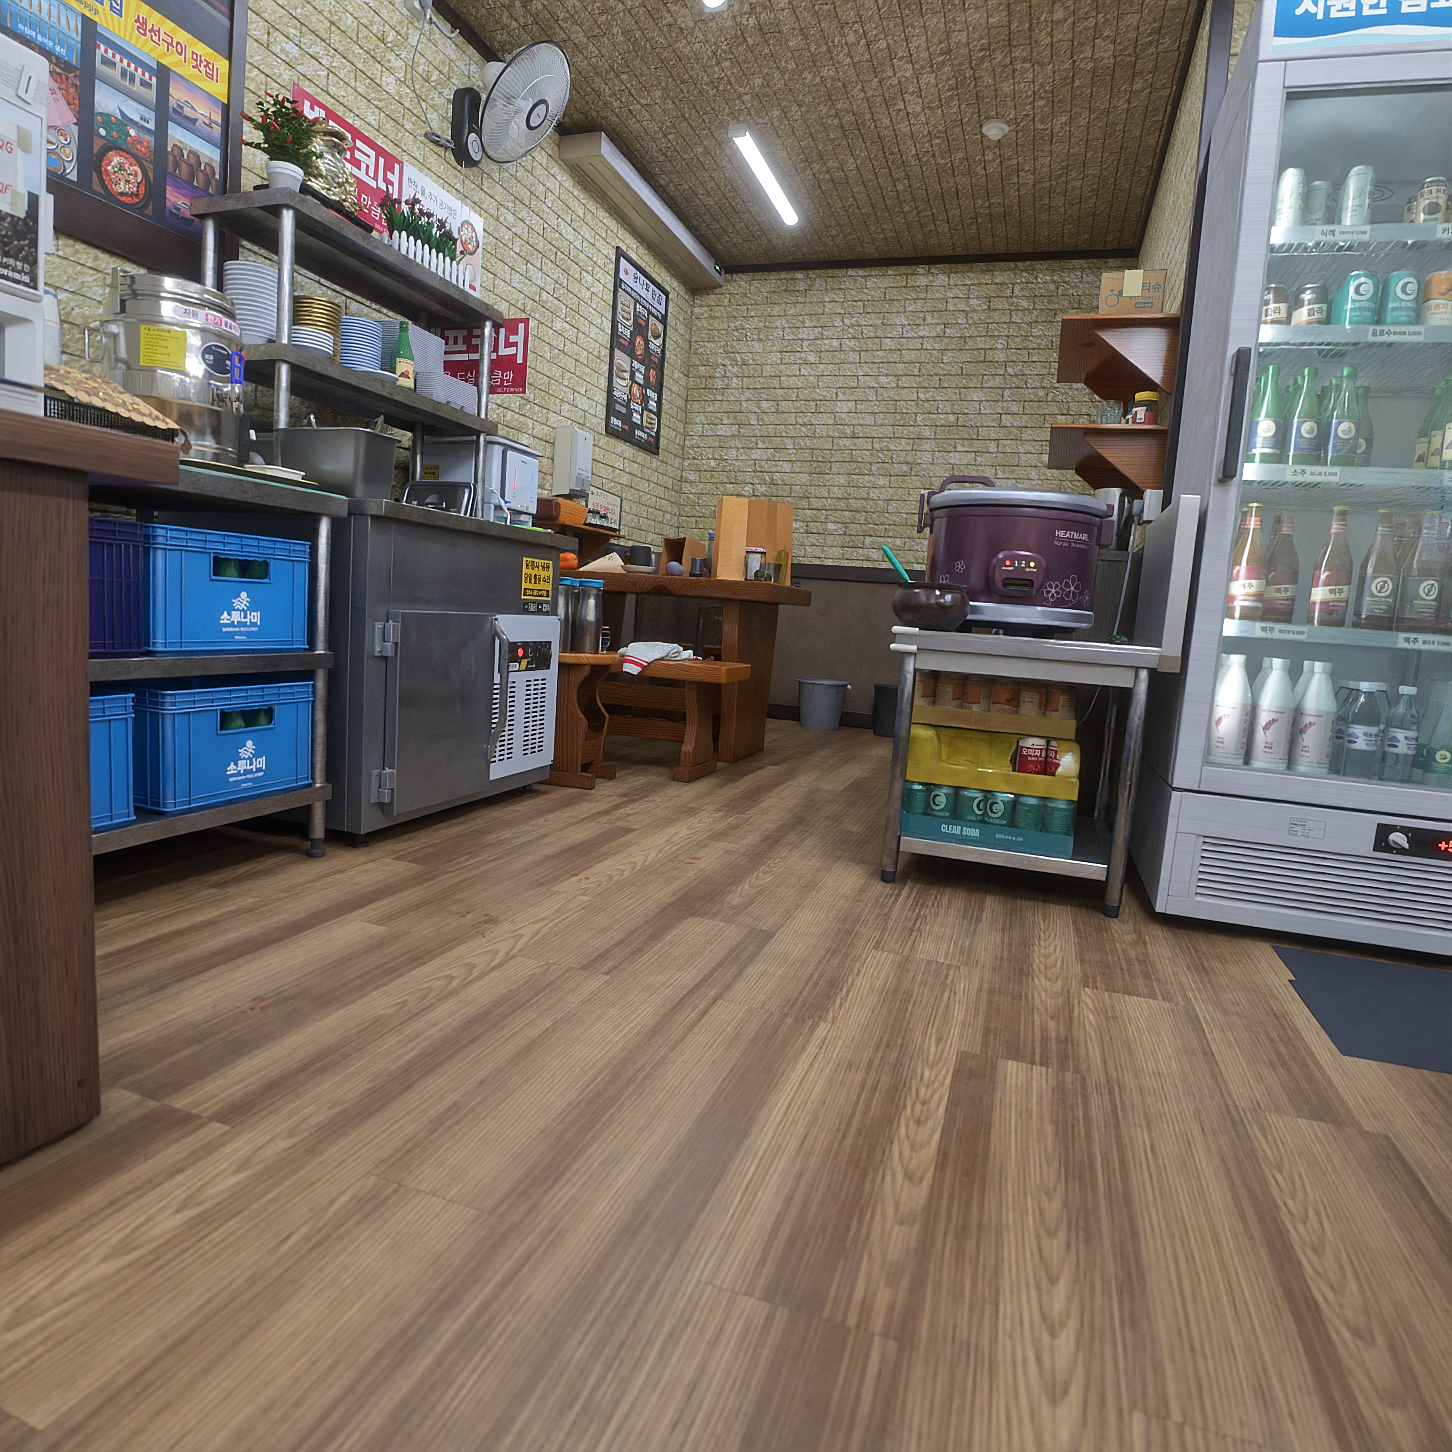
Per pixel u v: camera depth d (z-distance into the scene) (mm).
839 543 5154
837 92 3357
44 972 908
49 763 892
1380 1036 1454
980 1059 1300
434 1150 993
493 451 2940
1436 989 1680
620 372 4498
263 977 1392
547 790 2916
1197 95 2660
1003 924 1910
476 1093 1116
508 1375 706
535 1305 782
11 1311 718
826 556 5185
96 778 1505
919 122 3520
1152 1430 691
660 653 3226
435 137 2991
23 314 1333
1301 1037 1439
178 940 1504
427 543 2192
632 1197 940
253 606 1779
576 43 3160
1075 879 2303
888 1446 666
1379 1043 1427
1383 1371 758
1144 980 1645
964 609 2052
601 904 1857
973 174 3901
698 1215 919
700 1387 709
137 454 923
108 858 1898
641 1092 1148
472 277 3306
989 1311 811
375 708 2078
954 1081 1232
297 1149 973
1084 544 2132
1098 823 2451
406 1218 879
